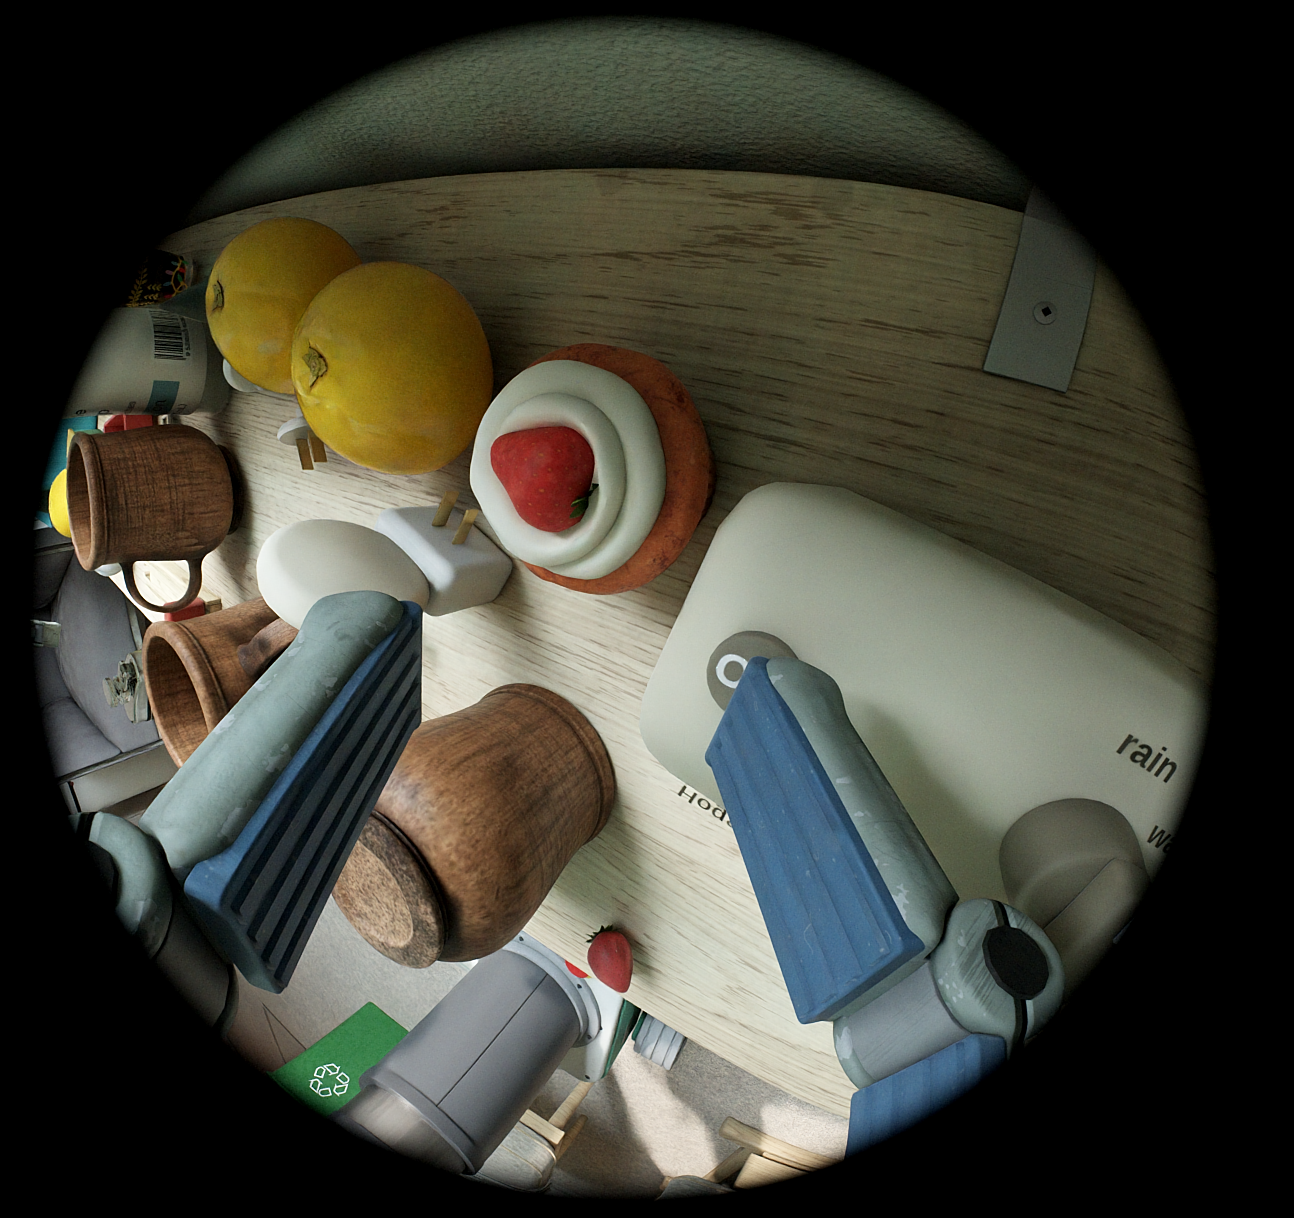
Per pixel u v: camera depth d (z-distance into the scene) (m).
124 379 0.249
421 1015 1.648
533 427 0.134
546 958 0.605
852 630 0.090
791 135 0.150
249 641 0.225
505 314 0.206
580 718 0.225
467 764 0.173
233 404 0.316
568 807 0.198
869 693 0.091
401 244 0.224
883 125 0.128
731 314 0.167
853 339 0.152
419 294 0.163
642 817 0.226
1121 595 0.131
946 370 0.142
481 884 0.157
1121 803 0.074
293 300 0.189
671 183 0.165
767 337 0.163
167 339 0.264
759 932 0.211
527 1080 0.498
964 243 0.131
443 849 0.156
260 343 0.194
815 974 0.052
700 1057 1.078
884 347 0.148
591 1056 0.627
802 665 0.075
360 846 0.161
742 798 0.074
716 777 0.081
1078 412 0.128
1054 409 0.131
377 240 0.231
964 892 0.089
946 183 0.147
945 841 0.089
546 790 0.189
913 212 0.135
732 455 0.177
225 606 0.373
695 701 0.107
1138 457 0.122
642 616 0.206
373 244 0.232
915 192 0.134
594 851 0.244
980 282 0.132
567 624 0.224
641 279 0.178
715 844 0.212
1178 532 0.120
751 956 0.215
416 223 0.218
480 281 0.209
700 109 0.147
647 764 0.219
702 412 0.178
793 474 0.169
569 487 0.126
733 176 0.156
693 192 0.163
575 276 0.189
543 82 0.146
